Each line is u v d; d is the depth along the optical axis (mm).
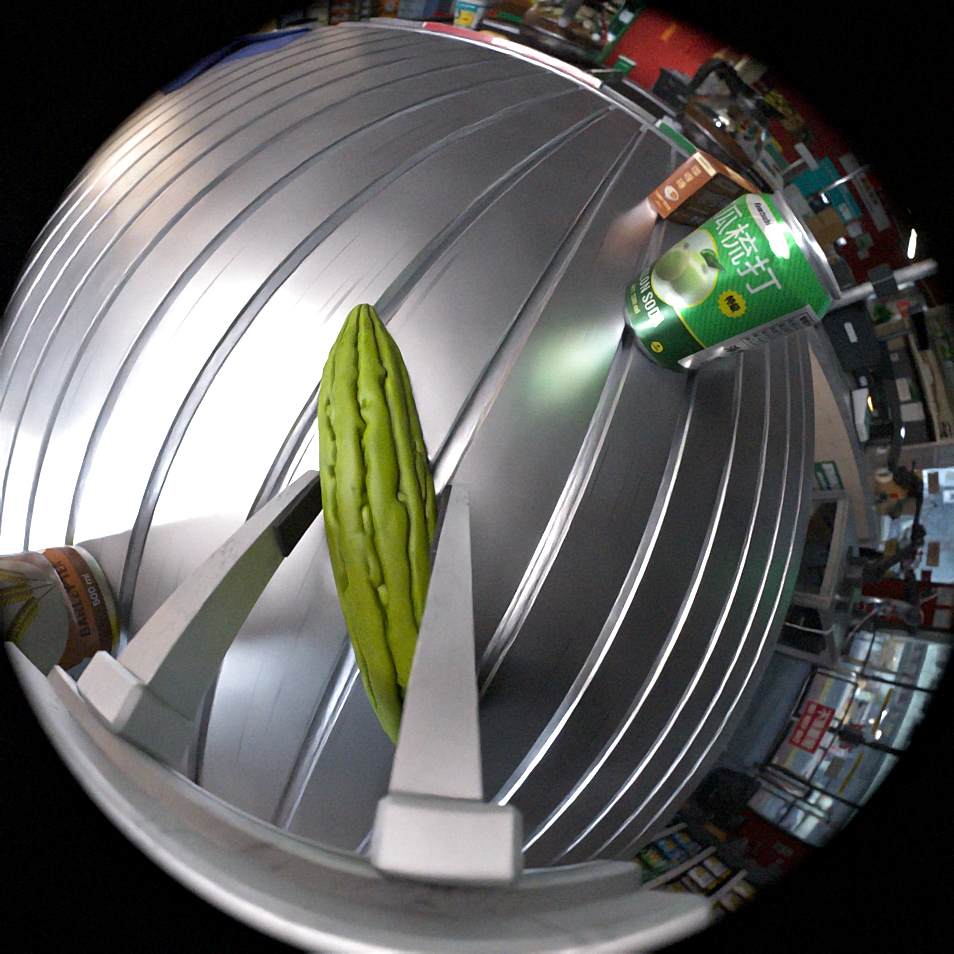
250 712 94
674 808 171
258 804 84
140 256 80
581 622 140
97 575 69
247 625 99
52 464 62
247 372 105
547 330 143
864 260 2164
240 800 80
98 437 81
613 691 145
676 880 447
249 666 97
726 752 1489
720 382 184
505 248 140
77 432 71
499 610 129
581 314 150
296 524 83
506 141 149
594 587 143
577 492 145
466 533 79
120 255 73
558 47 238
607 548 146
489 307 135
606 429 149
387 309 134
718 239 80
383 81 124
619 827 149
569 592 139
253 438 105
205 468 98
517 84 165
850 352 447
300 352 111
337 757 103
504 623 142
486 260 136
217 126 83
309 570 109
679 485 162
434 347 127
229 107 82
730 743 1578
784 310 74
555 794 133
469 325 132
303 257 120
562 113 175
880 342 414
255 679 97
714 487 173
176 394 94
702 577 167
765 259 66
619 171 191
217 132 84
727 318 98
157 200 77
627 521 150
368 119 120
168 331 91
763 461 200
